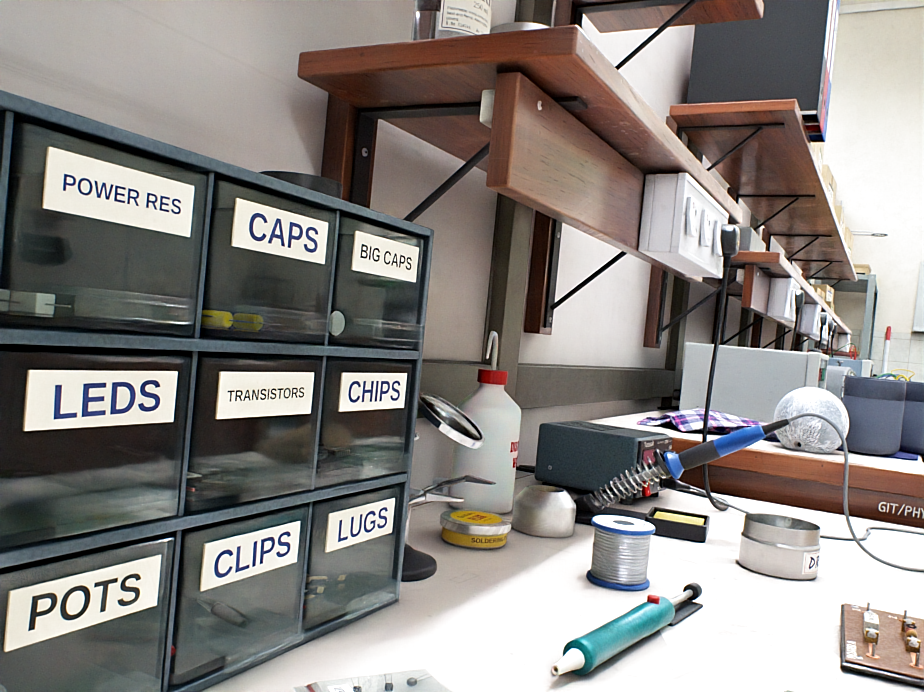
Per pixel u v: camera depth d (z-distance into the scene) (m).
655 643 0.549
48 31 0.510
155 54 0.582
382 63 0.635
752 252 1.605
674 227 0.871
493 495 0.896
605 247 1.495
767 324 3.453
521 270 1.114
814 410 1.213
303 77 0.674
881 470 1.124
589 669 0.478
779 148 1.864
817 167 2.037
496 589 0.634
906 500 1.134
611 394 1.529
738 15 1.171
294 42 0.709
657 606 0.567
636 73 1.560
